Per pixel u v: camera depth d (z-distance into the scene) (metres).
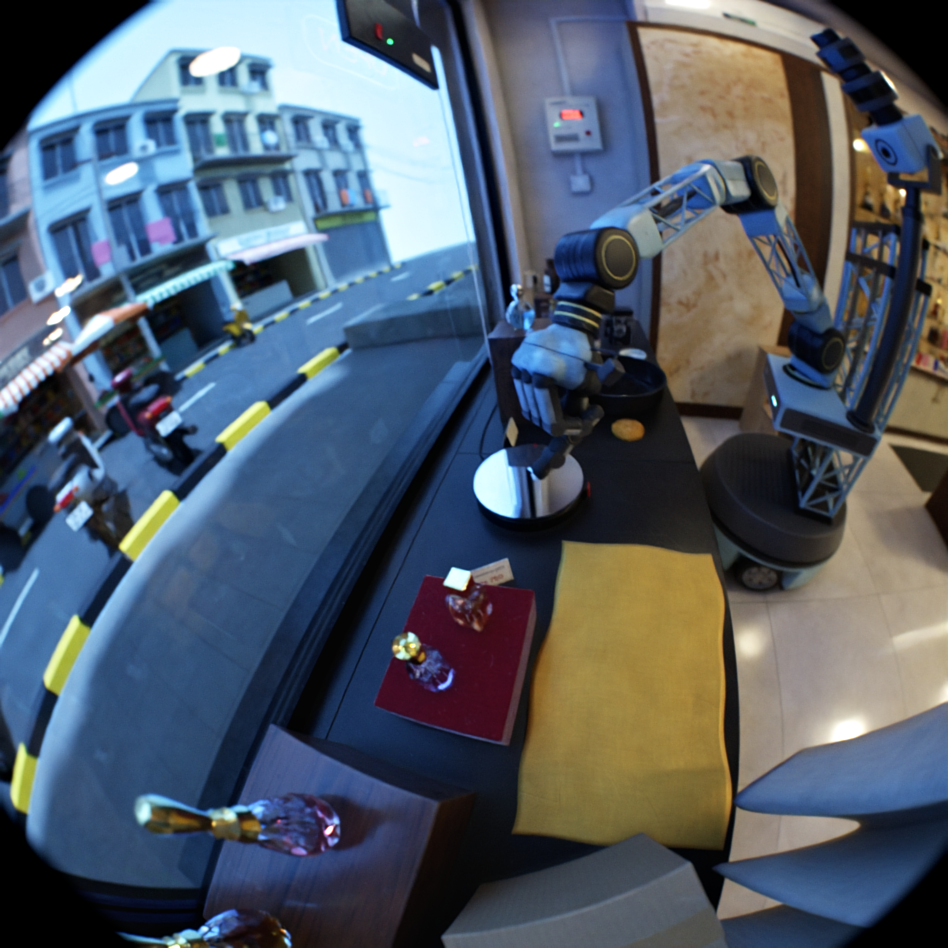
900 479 1.031
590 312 0.357
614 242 0.309
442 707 0.329
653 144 0.842
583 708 0.367
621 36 0.532
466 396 0.990
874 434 0.467
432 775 0.323
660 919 0.080
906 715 0.358
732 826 0.195
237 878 0.105
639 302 1.637
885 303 0.335
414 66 0.354
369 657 0.460
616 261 0.321
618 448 0.740
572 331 0.366
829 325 0.520
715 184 0.322
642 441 0.747
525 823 0.264
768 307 1.160
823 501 0.756
